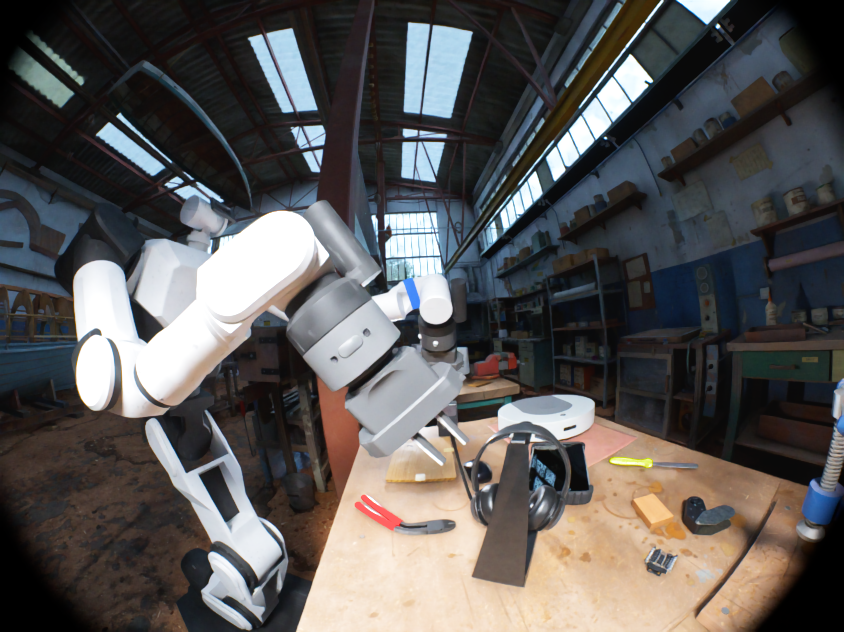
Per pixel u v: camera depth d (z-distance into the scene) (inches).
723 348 40.13
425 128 203.06
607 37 24.26
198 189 231.83
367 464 22.38
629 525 7.37
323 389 36.65
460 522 12.60
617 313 98.33
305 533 34.28
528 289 182.21
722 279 40.96
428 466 21.05
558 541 8.59
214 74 111.08
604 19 49.27
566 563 6.74
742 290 33.37
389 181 322.32
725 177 32.73
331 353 7.38
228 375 106.48
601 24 52.77
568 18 64.70
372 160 274.54
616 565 5.18
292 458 53.62
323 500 48.22
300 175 310.11
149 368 5.40
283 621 10.67
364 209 73.81
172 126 91.34
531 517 8.41
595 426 22.68
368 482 18.76
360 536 11.28
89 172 94.33
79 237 5.41
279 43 104.75
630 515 8.09
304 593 16.17
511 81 136.32
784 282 18.77
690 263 54.32
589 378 105.02
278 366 42.85
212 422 16.77
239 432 85.69
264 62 118.90
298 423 56.55
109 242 6.92
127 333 6.56
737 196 30.29
